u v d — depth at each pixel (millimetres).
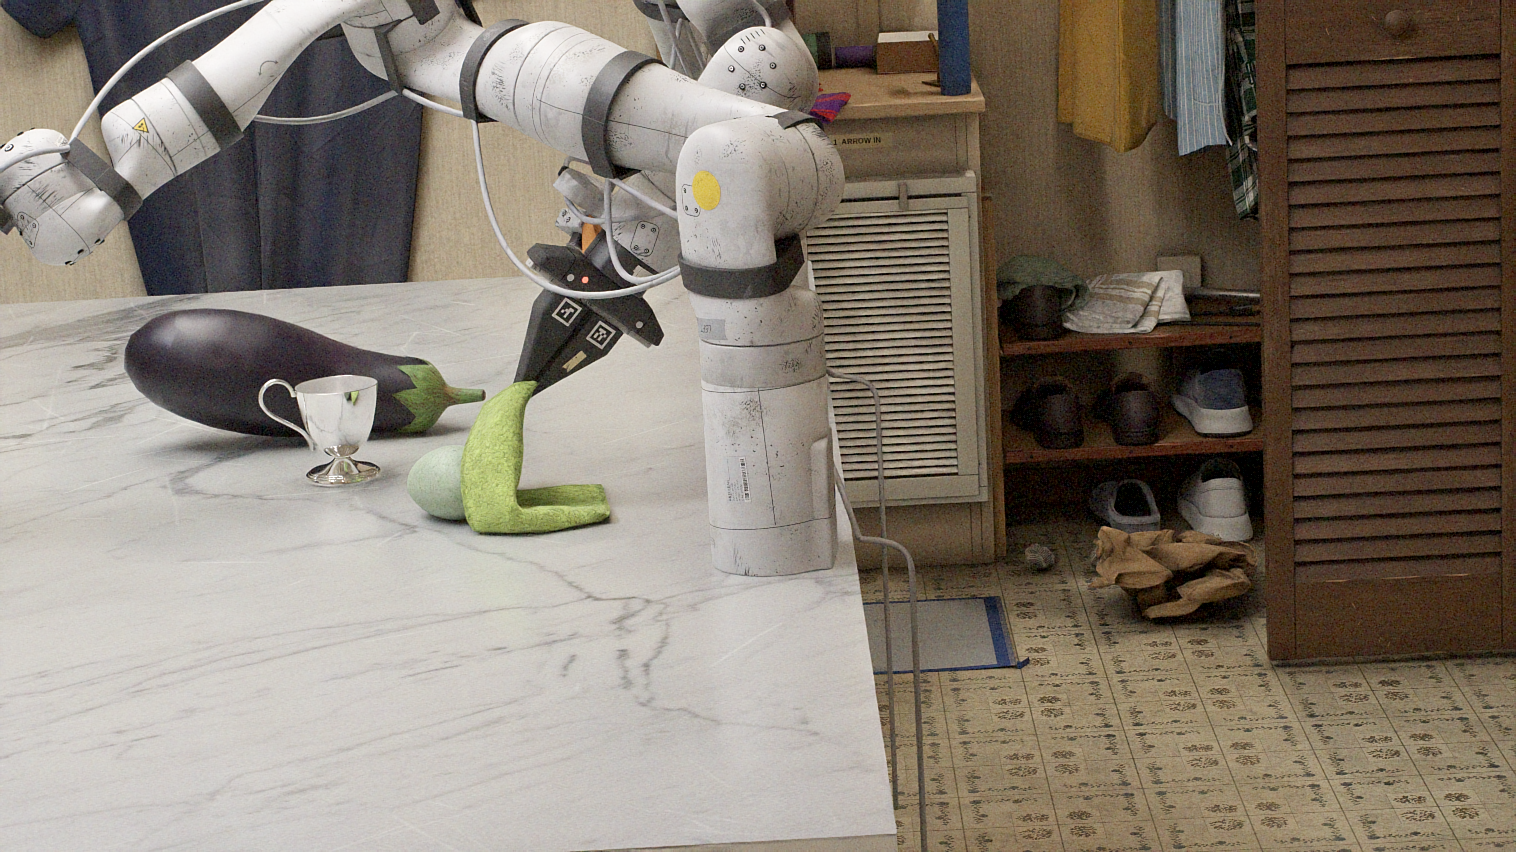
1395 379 4516
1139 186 5429
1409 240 4475
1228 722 4404
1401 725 4355
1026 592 5043
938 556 5209
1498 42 4411
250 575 2539
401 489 2776
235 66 2630
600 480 2770
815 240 5028
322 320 3505
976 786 4213
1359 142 4451
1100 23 4954
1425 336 4515
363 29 2665
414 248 4442
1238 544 4980
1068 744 4352
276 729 2169
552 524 2610
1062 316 5206
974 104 4928
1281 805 4088
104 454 2958
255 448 2949
